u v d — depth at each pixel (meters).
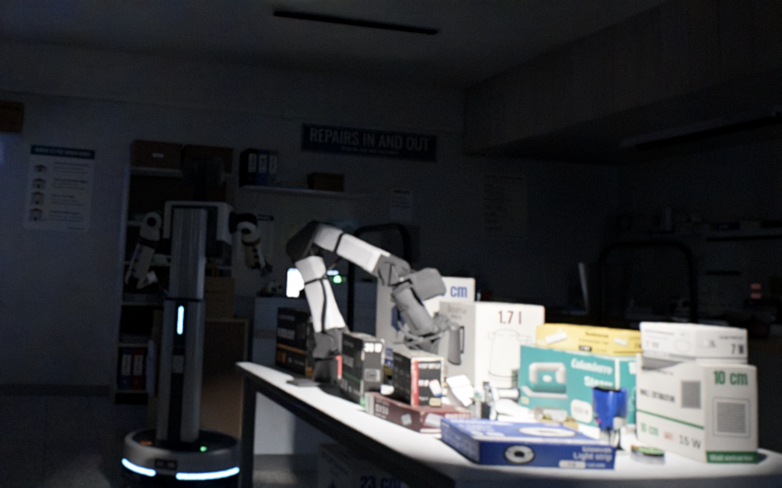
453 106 6.513
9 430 4.342
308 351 1.978
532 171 6.601
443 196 6.398
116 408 5.177
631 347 1.451
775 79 3.858
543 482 1.028
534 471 1.069
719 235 5.438
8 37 5.727
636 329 3.165
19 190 5.680
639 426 1.314
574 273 6.574
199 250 3.189
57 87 5.826
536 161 6.621
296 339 2.047
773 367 2.572
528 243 6.515
